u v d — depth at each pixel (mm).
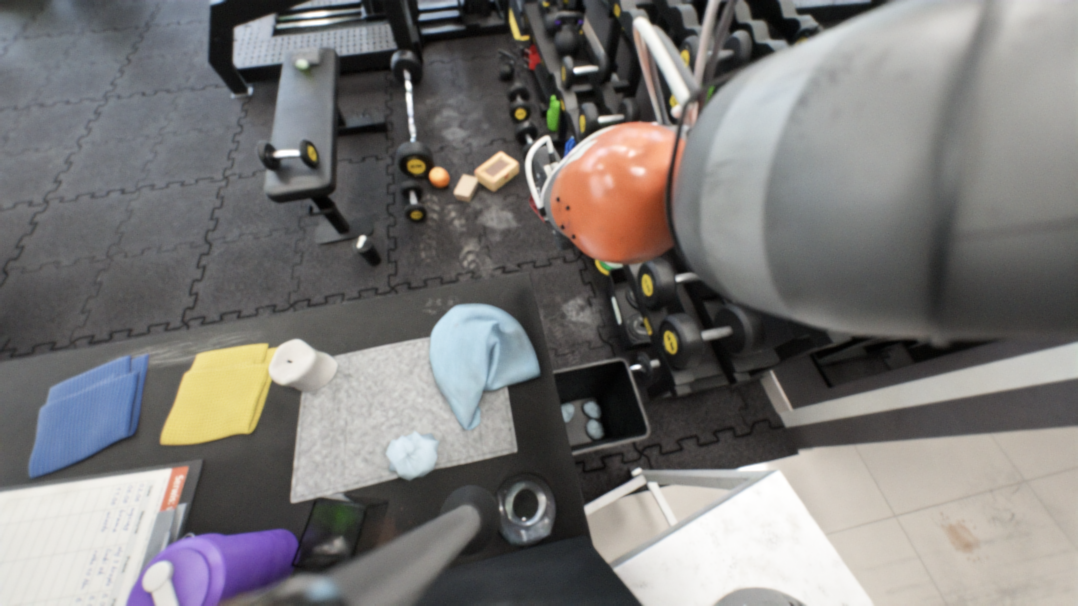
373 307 686
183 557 368
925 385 936
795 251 129
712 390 1527
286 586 84
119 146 2219
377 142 2248
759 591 490
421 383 614
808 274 130
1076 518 1313
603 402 1419
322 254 1846
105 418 581
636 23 234
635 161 261
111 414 584
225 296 1728
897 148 101
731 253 158
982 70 89
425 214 1906
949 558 1254
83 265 1807
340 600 86
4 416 589
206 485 543
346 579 100
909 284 110
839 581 506
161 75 2570
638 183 261
